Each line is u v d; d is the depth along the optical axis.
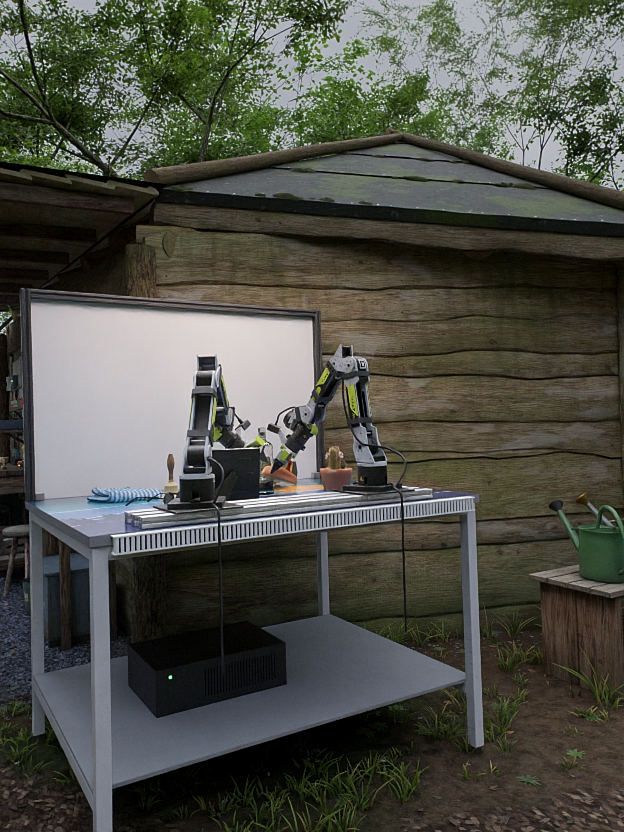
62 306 2.510
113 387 2.597
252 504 1.883
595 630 2.657
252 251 3.207
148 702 2.062
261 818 1.859
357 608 3.271
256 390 2.910
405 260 3.355
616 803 1.915
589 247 3.217
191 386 2.759
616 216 3.328
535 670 2.904
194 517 1.734
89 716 2.030
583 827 1.809
